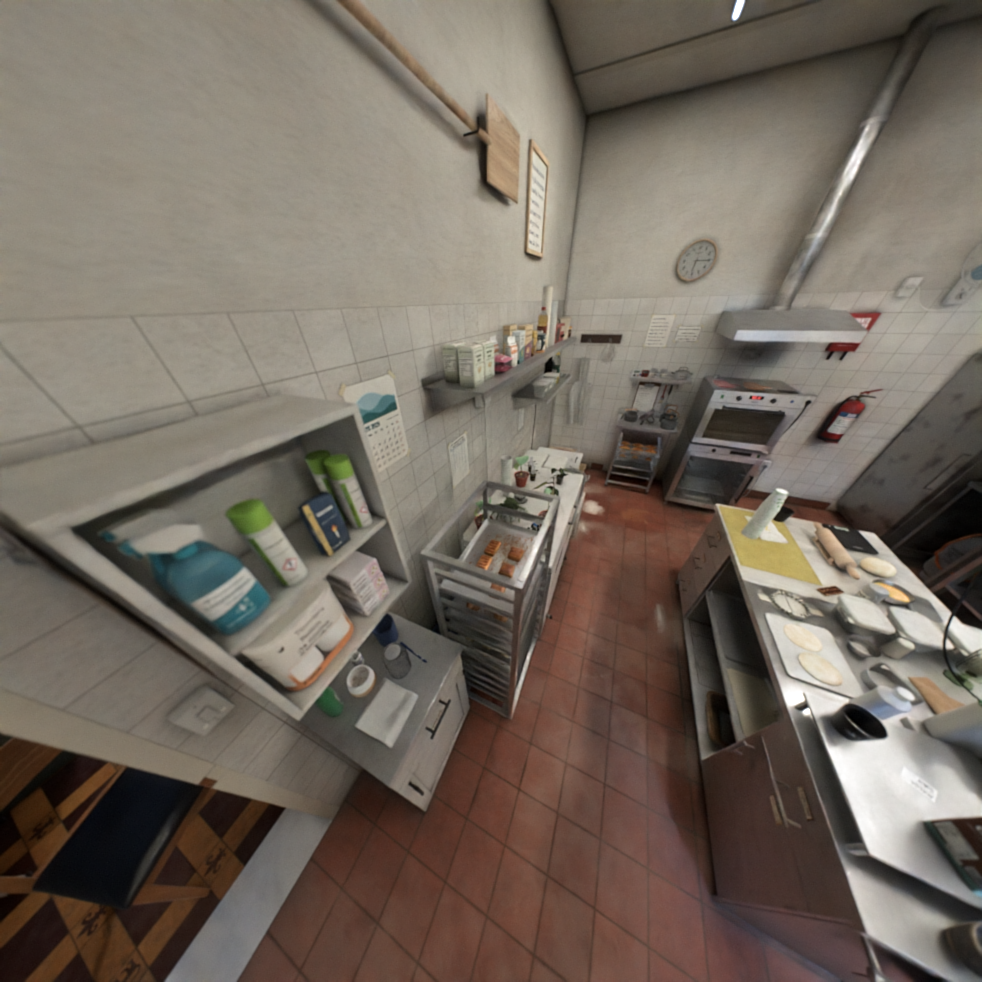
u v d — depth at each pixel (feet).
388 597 3.101
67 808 4.617
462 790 4.677
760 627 3.981
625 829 4.292
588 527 9.980
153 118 1.477
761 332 6.939
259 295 2.057
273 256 2.079
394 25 2.486
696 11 4.943
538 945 3.537
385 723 3.098
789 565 4.870
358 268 2.705
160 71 1.463
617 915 3.696
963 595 3.030
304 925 3.691
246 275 1.964
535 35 4.531
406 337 3.487
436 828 4.346
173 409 1.791
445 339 4.222
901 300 7.236
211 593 1.558
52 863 3.242
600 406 11.698
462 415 5.238
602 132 7.704
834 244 7.180
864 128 5.889
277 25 1.818
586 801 4.541
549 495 3.966
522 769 4.869
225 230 1.818
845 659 3.608
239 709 2.642
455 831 4.317
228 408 2.027
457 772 4.858
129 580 1.201
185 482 1.890
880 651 3.552
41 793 4.769
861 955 2.557
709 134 7.034
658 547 9.102
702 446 9.187
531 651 6.053
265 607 1.872
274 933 3.649
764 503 5.079
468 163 3.783
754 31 5.352
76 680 1.684
